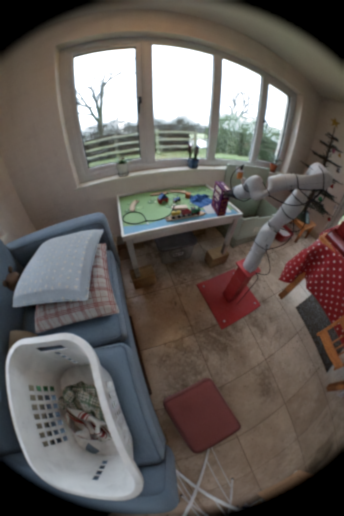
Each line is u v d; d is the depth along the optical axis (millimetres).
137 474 85
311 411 408
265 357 860
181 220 999
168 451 302
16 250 641
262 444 364
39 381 282
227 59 537
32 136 610
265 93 812
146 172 1220
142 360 892
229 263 1493
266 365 816
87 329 541
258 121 1095
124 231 926
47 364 341
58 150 796
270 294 1230
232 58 518
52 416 254
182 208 1078
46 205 1057
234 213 1078
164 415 644
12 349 242
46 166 835
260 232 705
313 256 769
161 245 1332
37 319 451
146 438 270
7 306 494
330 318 615
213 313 1136
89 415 262
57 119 620
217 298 1224
